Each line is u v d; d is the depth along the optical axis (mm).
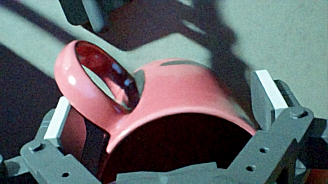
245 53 254
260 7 246
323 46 256
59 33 243
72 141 165
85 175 117
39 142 143
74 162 123
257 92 170
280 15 248
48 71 249
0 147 261
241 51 253
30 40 243
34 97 253
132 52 249
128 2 229
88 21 242
